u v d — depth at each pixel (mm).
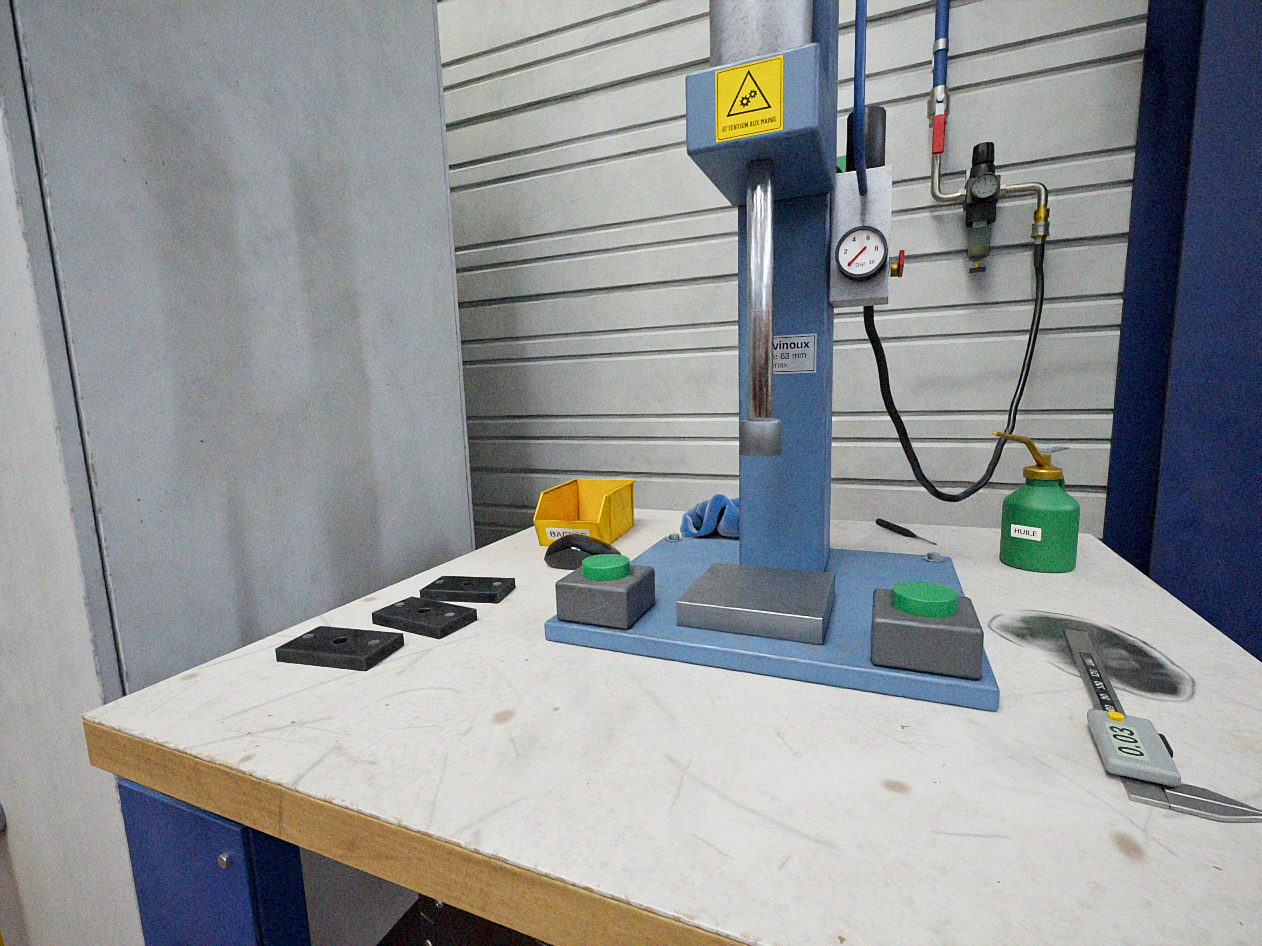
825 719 392
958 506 1199
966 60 1094
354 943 936
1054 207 1069
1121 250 1041
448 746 375
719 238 1313
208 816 462
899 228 1169
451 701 429
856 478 1279
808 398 601
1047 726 376
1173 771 311
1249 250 805
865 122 566
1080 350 1084
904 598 426
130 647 644
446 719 406
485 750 369
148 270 649
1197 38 948
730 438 1368
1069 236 1066
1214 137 802
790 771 340
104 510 619
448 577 679
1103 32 1012
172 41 665
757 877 268
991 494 1173
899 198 1161
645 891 263
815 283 583
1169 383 859
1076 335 1085
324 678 470
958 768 339
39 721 687
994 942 234
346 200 883
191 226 688
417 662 493
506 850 288
